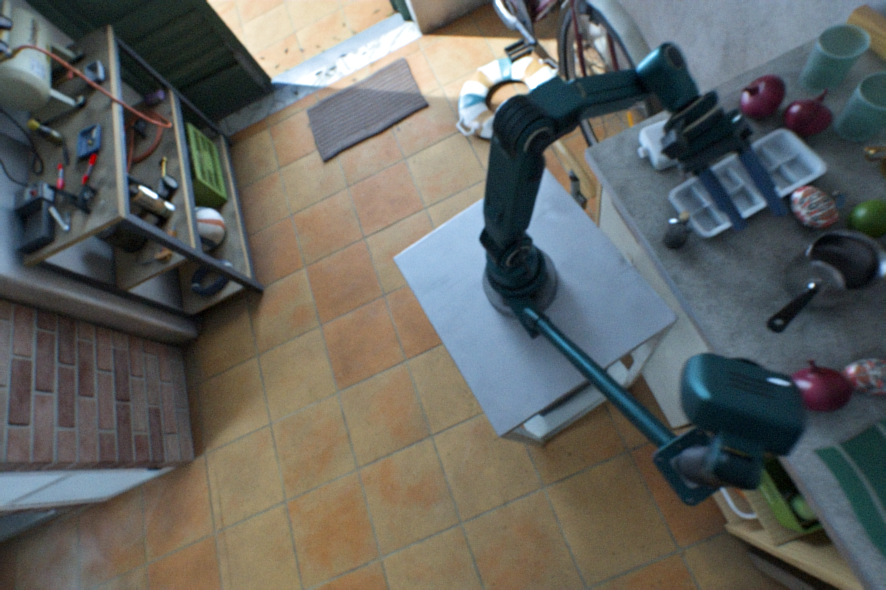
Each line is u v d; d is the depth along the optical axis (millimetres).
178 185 1905
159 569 1785
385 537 1632
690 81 555
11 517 1954
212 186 2176
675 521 1447
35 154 1656
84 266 1716
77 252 1712
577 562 1470
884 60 870
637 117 1993
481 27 2403
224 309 2151
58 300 1593
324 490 1742
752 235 811
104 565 1844
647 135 892
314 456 1798
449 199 2072
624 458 1543
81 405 1561
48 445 1409
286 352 1992
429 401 1768
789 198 819
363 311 1974
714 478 341
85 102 1702
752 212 792
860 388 663
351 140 2324
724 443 341
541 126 503
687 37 1474
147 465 1732
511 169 552
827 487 662
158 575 1778
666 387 1303
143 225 1553
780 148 850
